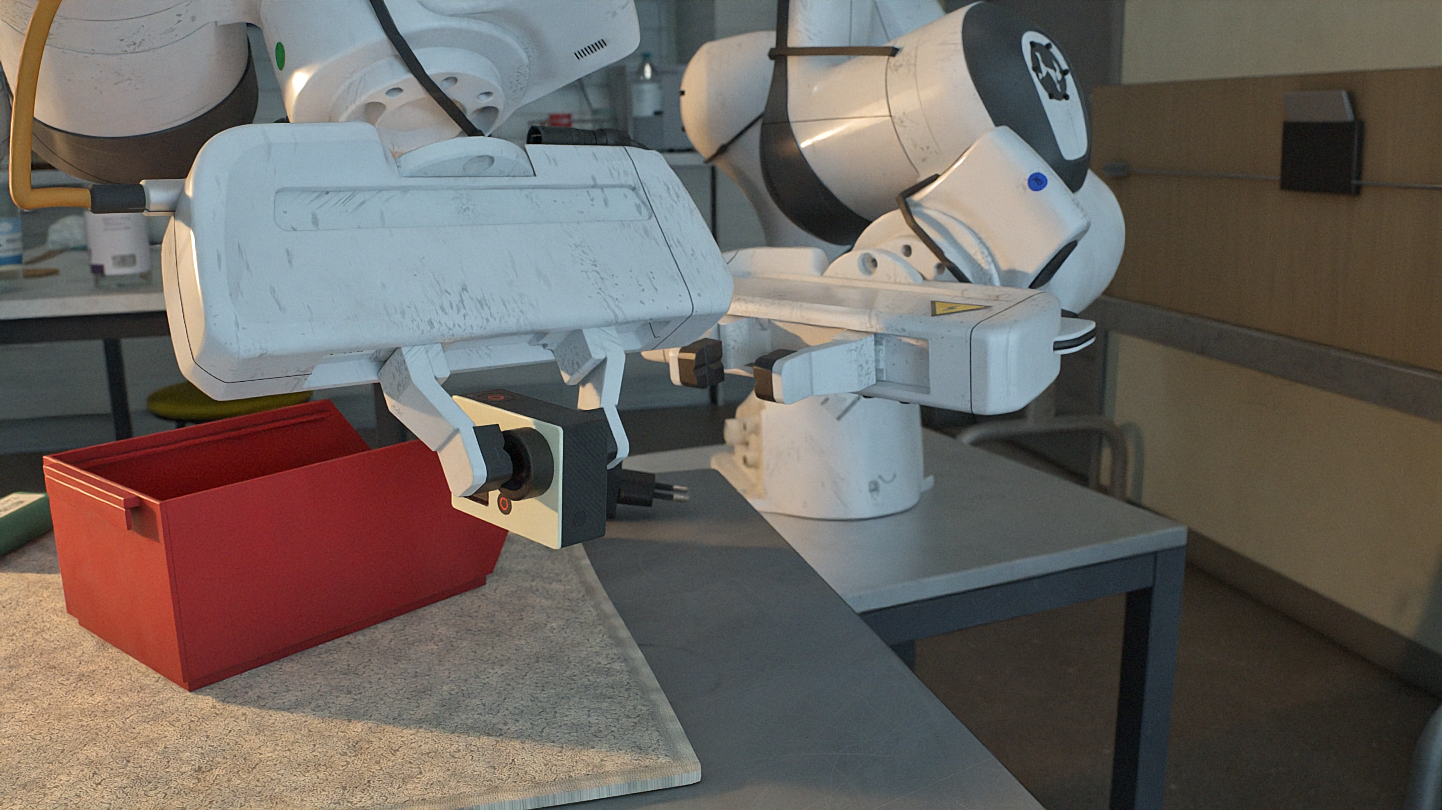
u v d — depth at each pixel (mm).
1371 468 2077
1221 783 1717
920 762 396
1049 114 601
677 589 551
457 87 417
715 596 542
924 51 614
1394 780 1708
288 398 2319
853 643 490
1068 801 1683
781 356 472
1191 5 2458
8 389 3566
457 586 533
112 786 375
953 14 618
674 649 487
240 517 443
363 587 490
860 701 440
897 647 1333
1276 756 1787
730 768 394
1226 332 1964
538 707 428
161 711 426
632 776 381
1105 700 1982
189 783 377
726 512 661
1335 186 1862
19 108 334
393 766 388
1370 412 2070
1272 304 2059
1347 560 2148
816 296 526
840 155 653
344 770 386
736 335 528
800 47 690
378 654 473
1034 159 538
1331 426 2166
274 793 372
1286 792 1687
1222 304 2191
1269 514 2347
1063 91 619
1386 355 1818
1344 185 1843
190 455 532
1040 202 533
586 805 373
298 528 463
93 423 3712
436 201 400
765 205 960
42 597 535
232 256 343
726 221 4026
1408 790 1367
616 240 435
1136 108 2382
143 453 511
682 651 485
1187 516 2608
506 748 399
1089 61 3048
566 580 552
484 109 452
